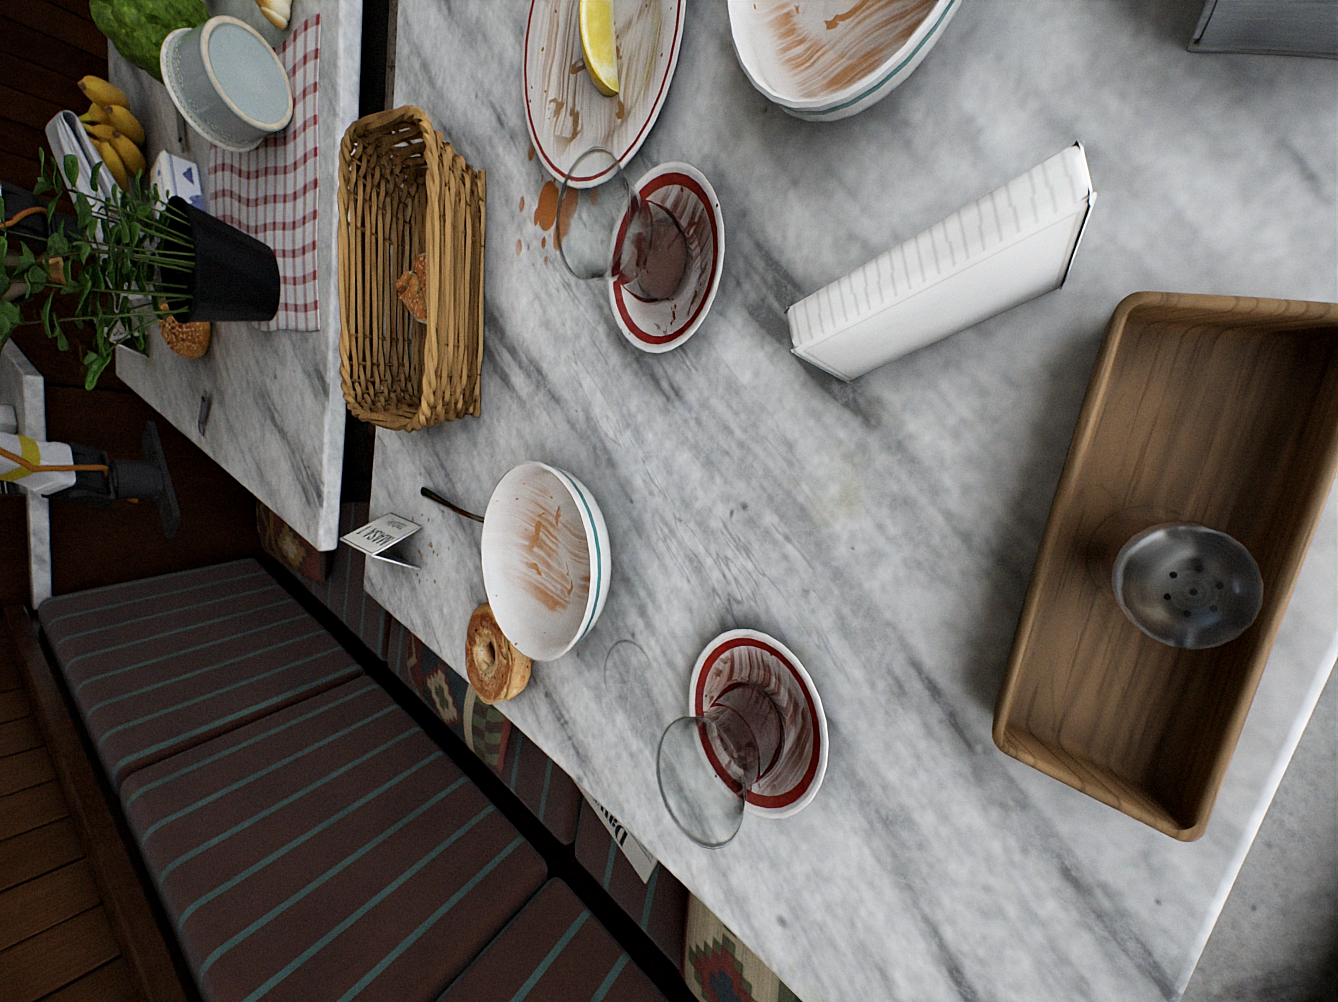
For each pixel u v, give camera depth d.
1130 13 0.250
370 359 0.562
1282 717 0.236
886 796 0.329
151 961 0.707
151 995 0.677
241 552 1.598
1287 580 0.211
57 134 0.902
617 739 0.455
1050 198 0.184
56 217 1.171
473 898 0.830
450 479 0.572
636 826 0.448
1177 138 0.244
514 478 0.436
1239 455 0.235
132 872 0.793
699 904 0.675
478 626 0.513
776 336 0.352
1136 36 0.250
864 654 0.331
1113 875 0.271
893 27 0.298
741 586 0.377
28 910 0.782
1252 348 0.231
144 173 1.023
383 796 0.952
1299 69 0.223
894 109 0.306
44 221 1.182
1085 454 0.262
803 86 0.315
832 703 0.344
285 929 0.754
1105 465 0.259
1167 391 0.246
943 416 0.299
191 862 0.808
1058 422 0.271
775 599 0.363
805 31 0.321
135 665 1.112
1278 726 0.237
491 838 0.920
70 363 1.341
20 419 1.227
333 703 1.117
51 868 0.837
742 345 0.366
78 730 1.023
